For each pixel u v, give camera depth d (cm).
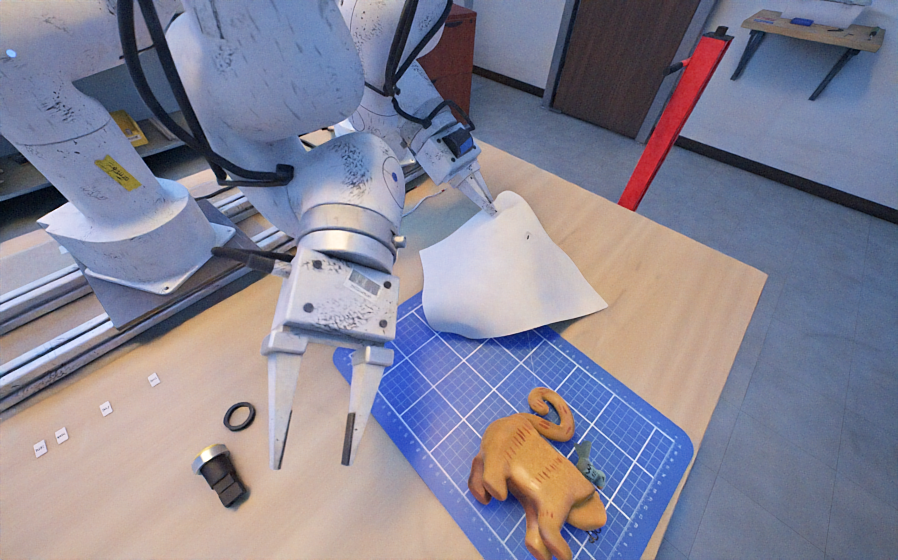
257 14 17.3
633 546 29.6
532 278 41.7
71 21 29.0
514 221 44.4
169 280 42.0
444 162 43.6
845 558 98.1
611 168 237.6
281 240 50.0
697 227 197.3
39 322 42.5
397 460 33.7
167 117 20.2
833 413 126.6
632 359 42.1
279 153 26.6
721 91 228.5
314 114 21.4
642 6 219.8
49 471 32.0
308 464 33.2
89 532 29.1
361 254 23.0
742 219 203.9
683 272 52.5
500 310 40.1
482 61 339.7
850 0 168.3
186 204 41.0
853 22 178.2
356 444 21.8
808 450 117.5
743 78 217.9
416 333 43.1
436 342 42.4
